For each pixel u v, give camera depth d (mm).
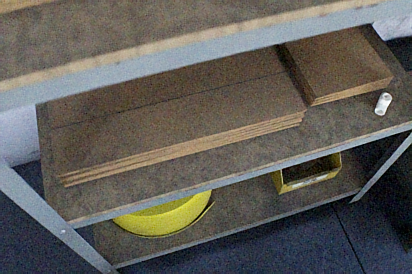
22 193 602
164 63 451
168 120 801
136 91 839
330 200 1237
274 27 454
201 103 820
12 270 1249
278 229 1306
